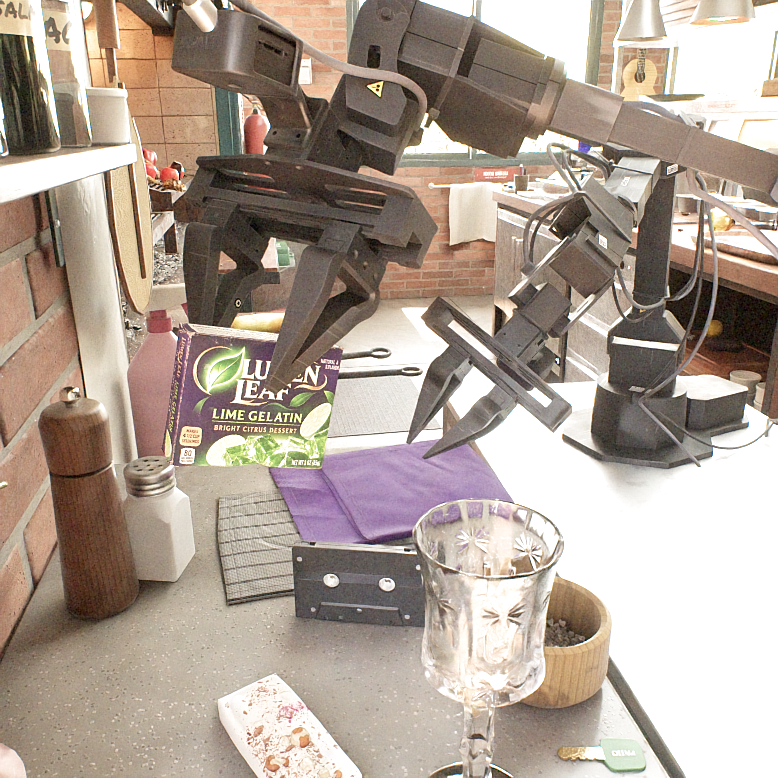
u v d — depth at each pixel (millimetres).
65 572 554
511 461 998
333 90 4977
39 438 647
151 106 3411
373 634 545
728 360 2290
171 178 2916
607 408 1028
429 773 428
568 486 929
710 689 596
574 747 443
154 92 3394
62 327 732
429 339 4497
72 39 531
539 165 5377
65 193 776
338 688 493
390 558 535
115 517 552
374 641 537
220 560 638
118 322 1003
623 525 838
